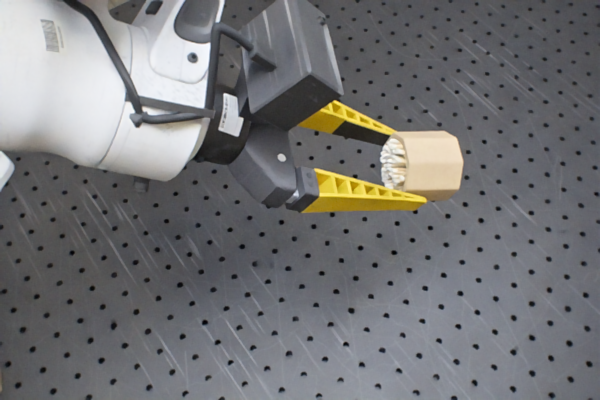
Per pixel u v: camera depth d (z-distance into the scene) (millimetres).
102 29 323
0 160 718
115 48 325
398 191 470
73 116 327
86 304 634
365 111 754
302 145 730
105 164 356
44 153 731
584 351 600
